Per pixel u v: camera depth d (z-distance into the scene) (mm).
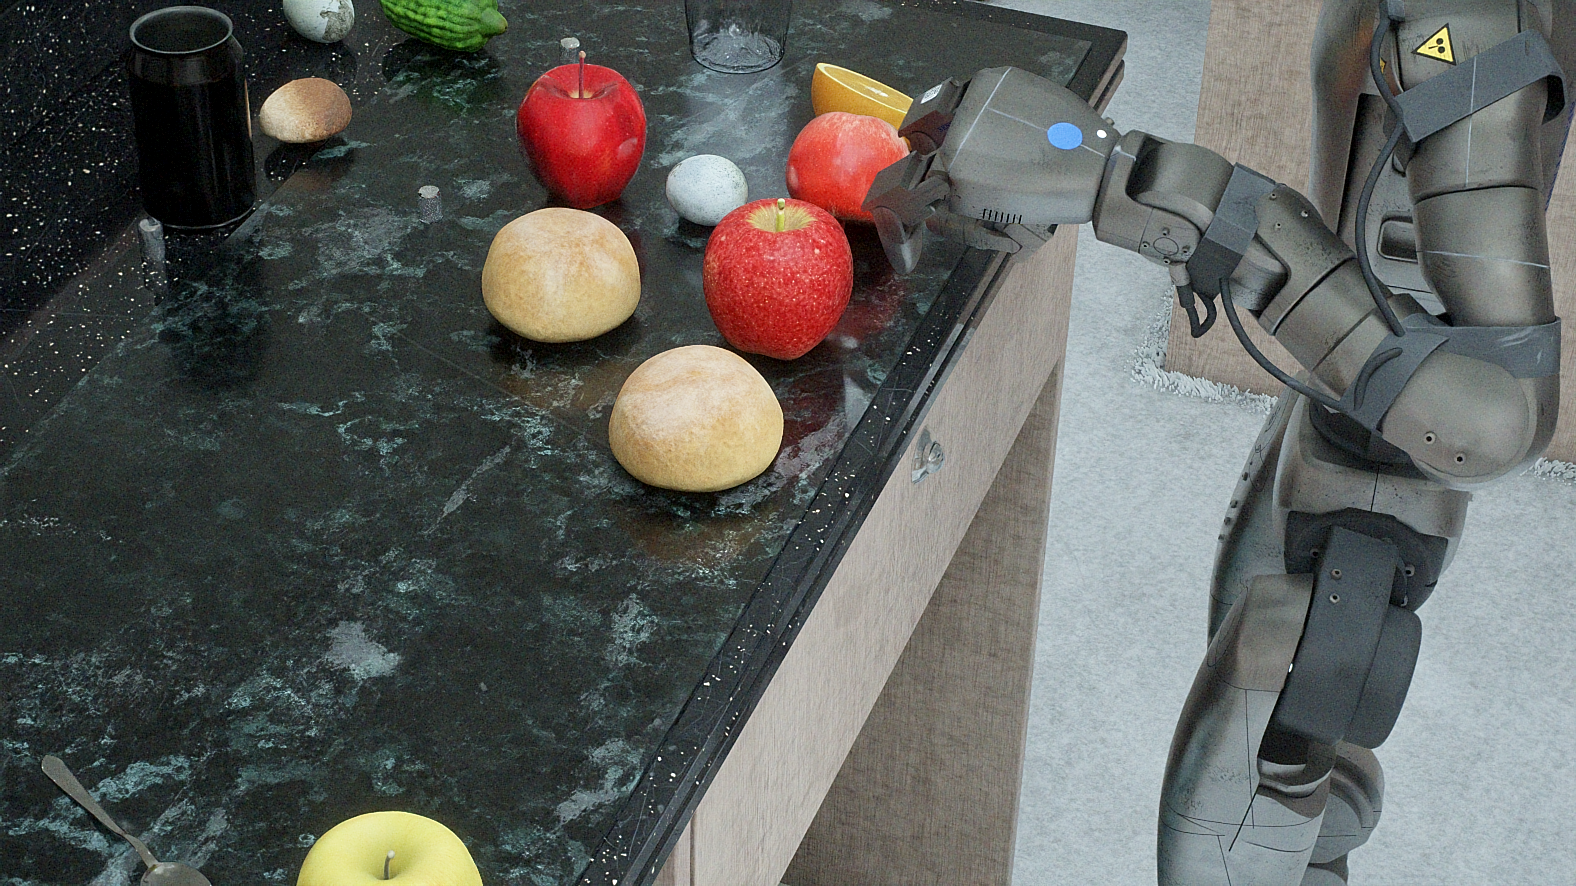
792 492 1434
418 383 1504
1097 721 2661
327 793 1245
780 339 1503
